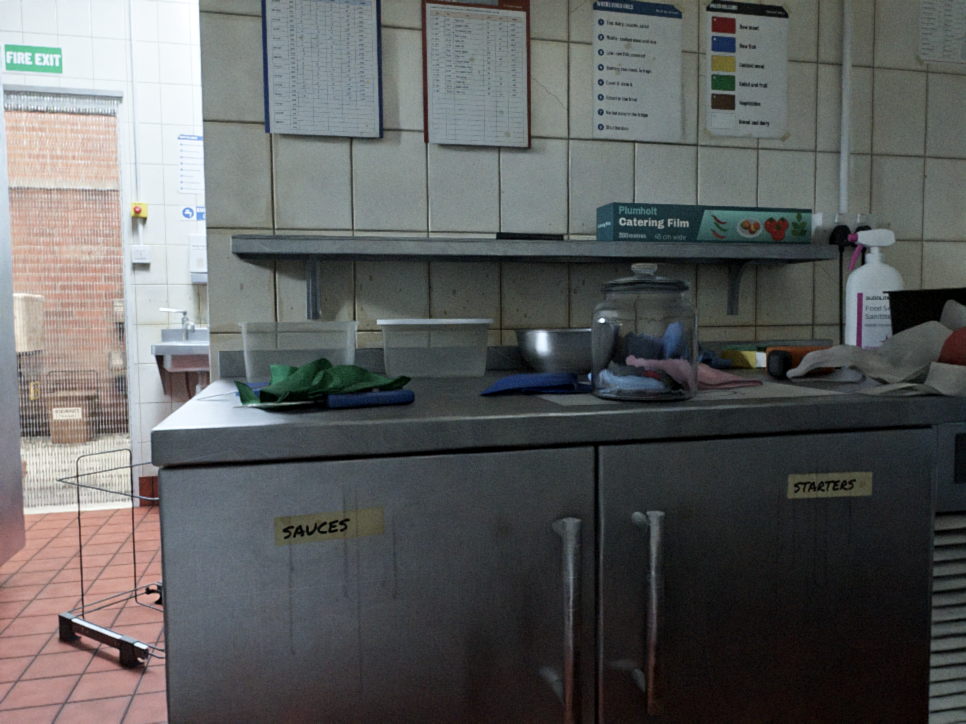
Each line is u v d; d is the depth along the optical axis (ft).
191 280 12.428
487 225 5.172
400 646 2.844
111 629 7.729
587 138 5.309
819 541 3.269
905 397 3.264
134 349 12.612
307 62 4.784
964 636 3.590
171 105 12.523
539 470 2.936
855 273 4.848
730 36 5.520
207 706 2.686
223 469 2.650
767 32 5.591
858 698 3.369
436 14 4.966
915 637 3.425
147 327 12.641
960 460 3.470
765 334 5.748
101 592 8.777
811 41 5.693
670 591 3.107
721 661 3.186
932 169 6.026
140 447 12.728
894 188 5.950
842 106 5.727
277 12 4.725
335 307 4.958
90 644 7.377
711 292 5.617
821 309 5.855
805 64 5.691
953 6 5.974
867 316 4.810
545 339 4.481
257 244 4.269
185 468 2.622
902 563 3.382
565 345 4.451
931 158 6.019
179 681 2.657
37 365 20.377
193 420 2.726
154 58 12.417
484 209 5.160
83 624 7.328
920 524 3.393
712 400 3.201
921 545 3.402
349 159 4.921
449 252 4.538
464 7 5.008
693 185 5.528
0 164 8.777
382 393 3.104
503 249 4.618
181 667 2.656
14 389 9.030
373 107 4.898
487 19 5.049
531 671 2.979
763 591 3.215
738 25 5.530
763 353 4.594
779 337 5.780
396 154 4.994
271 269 4.845
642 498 3.051
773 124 5.649
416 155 5.026
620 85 5.334
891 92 5.891
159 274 12.635
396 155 4.994
